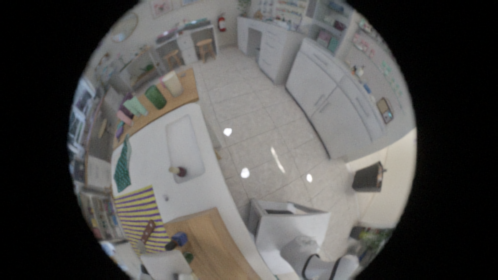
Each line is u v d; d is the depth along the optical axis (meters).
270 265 0.296
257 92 1.400
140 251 0.145
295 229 0.375
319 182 0.993
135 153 0.328
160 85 0.484
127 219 0.210
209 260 0.149
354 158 0.879
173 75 0.338
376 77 0.260
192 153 0.333
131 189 0.271
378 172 0.521
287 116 1.272
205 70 1.612
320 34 0.516
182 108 0.399
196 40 1.527
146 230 0.208
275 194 0.968
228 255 0.159
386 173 0.710
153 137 0.354
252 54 1.728
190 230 0.179
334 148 0.931
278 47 0.916
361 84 0.427
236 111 1.282
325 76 0.701
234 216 0.272
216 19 1.203
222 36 1.695
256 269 0.193
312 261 0.161
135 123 0.393
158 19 0.555
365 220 0.537
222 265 0.145
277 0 0.511
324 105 0.885
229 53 1.855
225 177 1.025
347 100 0.589
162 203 0.271
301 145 1.144
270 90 1.422
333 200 0.901
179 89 0.414
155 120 0.410
